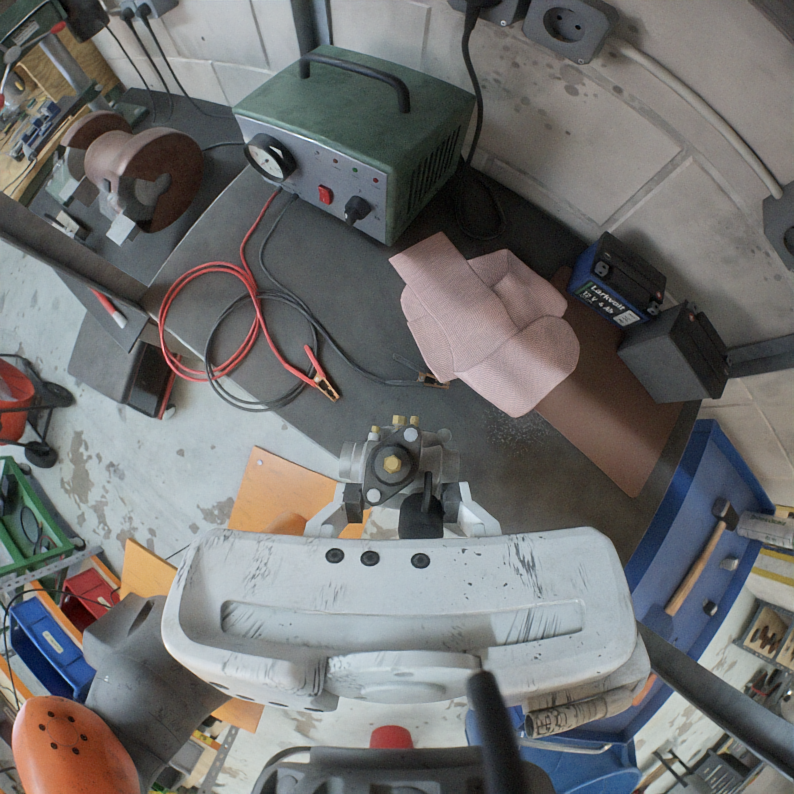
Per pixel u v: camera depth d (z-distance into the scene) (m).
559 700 0.086
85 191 0.447
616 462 0.424
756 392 0.400
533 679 0.086
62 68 0.258
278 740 1.180
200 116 0.577
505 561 0.132
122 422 1.288
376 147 0.275
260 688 0.084
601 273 0.361
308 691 0.084
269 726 1.188
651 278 0.356
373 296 0.431
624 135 0.259
